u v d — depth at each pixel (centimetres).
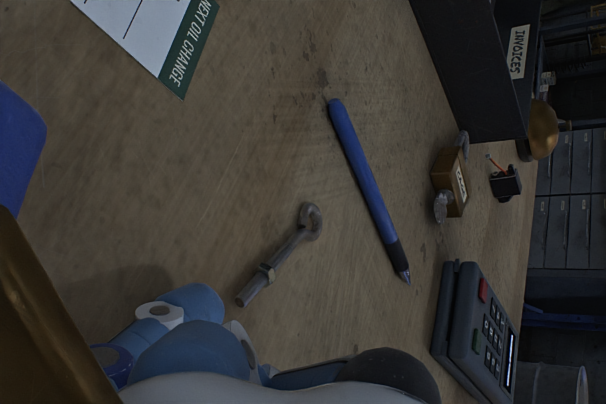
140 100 19.3
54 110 16.4
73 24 17.1
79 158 17.1
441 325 41.4
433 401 8.5
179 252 20.5
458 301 41.7
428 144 42.9
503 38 57.9
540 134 67.6
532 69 52.4
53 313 5.6
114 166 18.2
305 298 27.4
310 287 27.8
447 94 46.8
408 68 40.3
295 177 27.2
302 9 28.5
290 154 26.9
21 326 5.3
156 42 19.9
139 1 19.3
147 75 19.6
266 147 25.3
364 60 34.3
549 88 500.0
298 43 28.0
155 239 19.6
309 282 27.8
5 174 5.6
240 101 23.9
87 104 17.4
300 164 27.6
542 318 376.0
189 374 7.7
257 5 25.3
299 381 10.5
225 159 22.9
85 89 17.4
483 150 56.4
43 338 5.4
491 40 41.1
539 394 273.5
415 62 41.6
